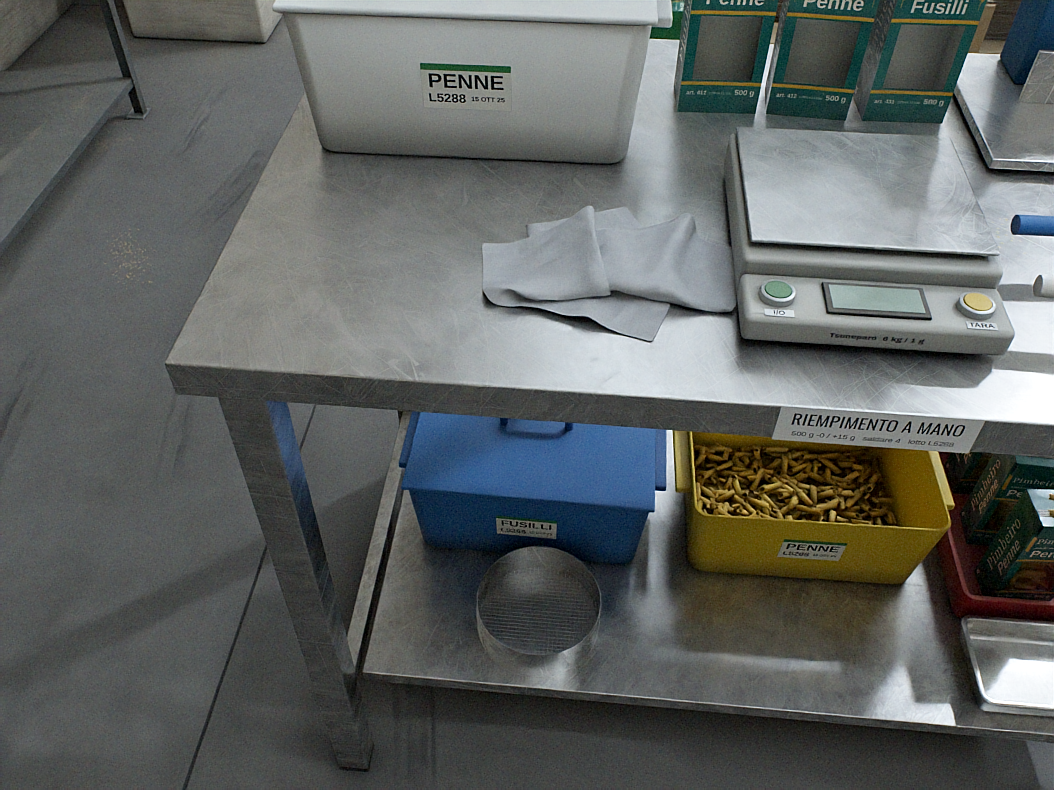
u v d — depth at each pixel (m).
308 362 0.787
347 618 1.612
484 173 0.988
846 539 1.338
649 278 0.831
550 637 1.353
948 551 1.414
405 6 0.884
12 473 1.835
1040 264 0.881
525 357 0.792
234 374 0.789
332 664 1.185
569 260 0.848
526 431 1.421
